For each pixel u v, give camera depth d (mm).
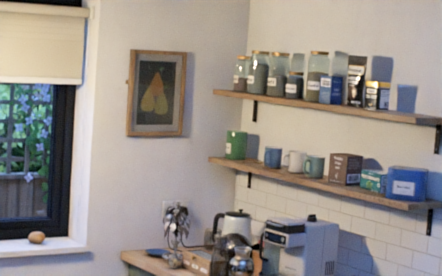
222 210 4790
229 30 4688
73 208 4453
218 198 4767
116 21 4312
